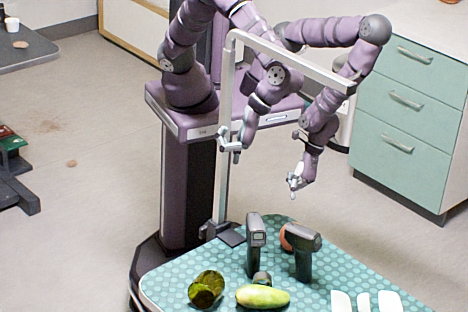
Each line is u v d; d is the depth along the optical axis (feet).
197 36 7.718
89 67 16.570
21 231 11.845
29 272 11.089
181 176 9.733
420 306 7.047
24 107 14.984
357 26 7.847
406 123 12.157
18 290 10.769
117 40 17.280
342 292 7.107
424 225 12.615
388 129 12.456
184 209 10.008
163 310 6.805
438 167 11.969
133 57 17.107
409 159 12.334
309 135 8.580
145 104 15.380
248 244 7.122
